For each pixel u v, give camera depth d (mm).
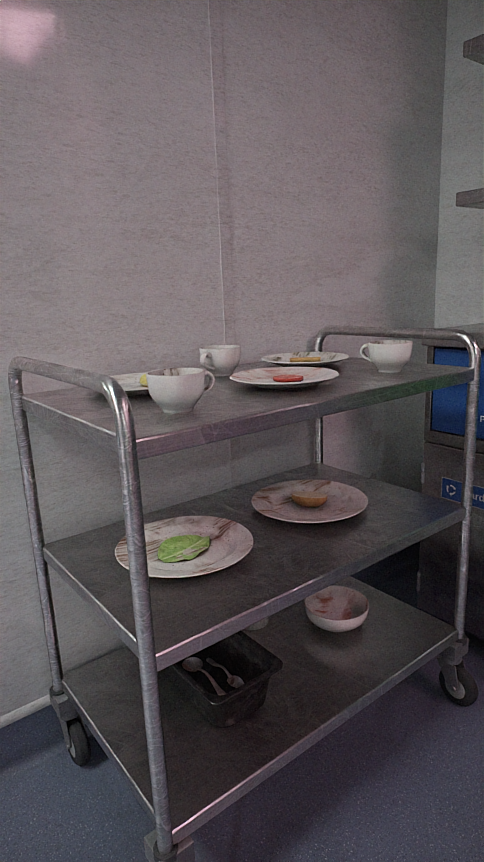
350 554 1061
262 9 1302
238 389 1039
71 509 1216
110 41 1101
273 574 998
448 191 1806
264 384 976
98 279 1167
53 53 1041
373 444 1837
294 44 1375
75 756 1216
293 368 1155
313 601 1423
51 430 1159
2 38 986
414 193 1752
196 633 834
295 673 1212
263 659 1130
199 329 1343
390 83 1604
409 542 1142
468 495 1254
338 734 1296
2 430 1098
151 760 816
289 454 1603
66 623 1255
